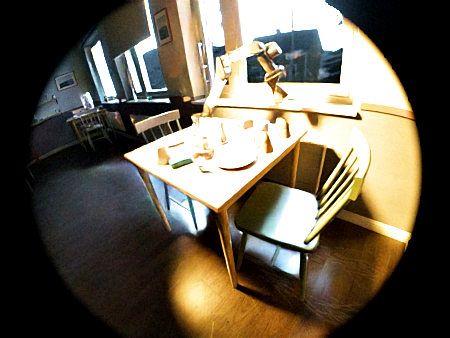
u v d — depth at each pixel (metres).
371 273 0.889
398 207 0.952
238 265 1.029
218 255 1.178
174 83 1.855
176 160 0.799
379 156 0.924
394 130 0.807
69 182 2.393
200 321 0.838
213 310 0.882
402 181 0.879
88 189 2.145
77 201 1.937
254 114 1.383
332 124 1.032
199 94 1.792
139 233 1.425
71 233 1.485
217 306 0.899
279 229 0.770
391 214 1.004
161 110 2.313
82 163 2.963
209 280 1.035
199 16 1.401
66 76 3.573
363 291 0.815
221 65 0.977
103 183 2.229
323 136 1.106
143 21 1.617
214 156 0.805
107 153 3.197
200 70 1.710
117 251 1.283
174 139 1.110
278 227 0.780
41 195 2.172
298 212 0.838
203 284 1.016
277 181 1.450
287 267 1.039
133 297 0.971
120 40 2.091
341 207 0.504
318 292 0.879
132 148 3.220
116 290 1.012
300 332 0.725
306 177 1.234
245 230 0.797
